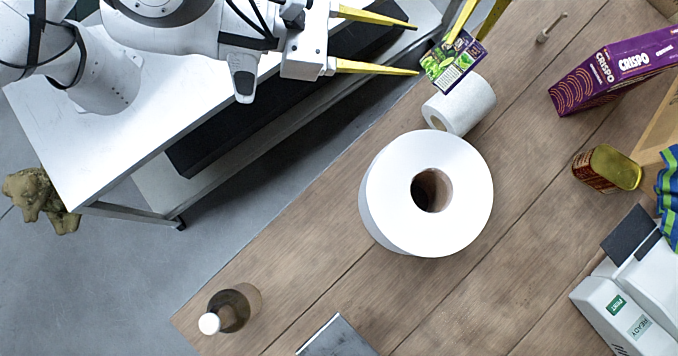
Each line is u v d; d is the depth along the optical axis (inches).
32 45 25.06
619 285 28.94
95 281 65.37
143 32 18.07
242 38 18.67
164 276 65.63
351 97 70.32
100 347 63.75
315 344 26.97
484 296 31.87
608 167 30.28
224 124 56.44
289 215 32.76
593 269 32.20
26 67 25.39
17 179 55.35
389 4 59.32
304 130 69.40
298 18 18.98
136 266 65.83
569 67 34.84
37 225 66.67
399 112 34.08
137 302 64.95
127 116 37.80
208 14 18.20
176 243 66.45
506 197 33.07
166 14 14.37
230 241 66.58
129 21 17.74
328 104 61.75
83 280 65.37
